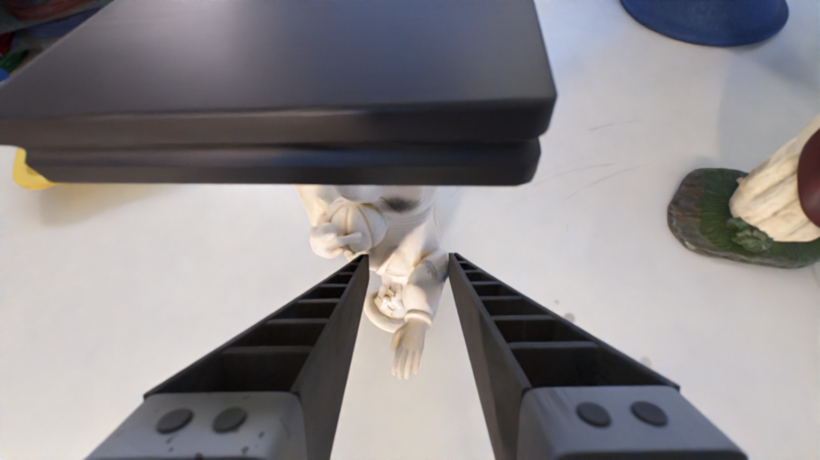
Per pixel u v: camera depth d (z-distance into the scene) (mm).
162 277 205
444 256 157
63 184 238
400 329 134
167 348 184
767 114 240
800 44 273
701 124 239
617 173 223
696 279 185
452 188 225
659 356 168
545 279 190
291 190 232
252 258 208
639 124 242
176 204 232
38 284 208
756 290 180
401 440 157
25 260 217
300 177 52
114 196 238
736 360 165
